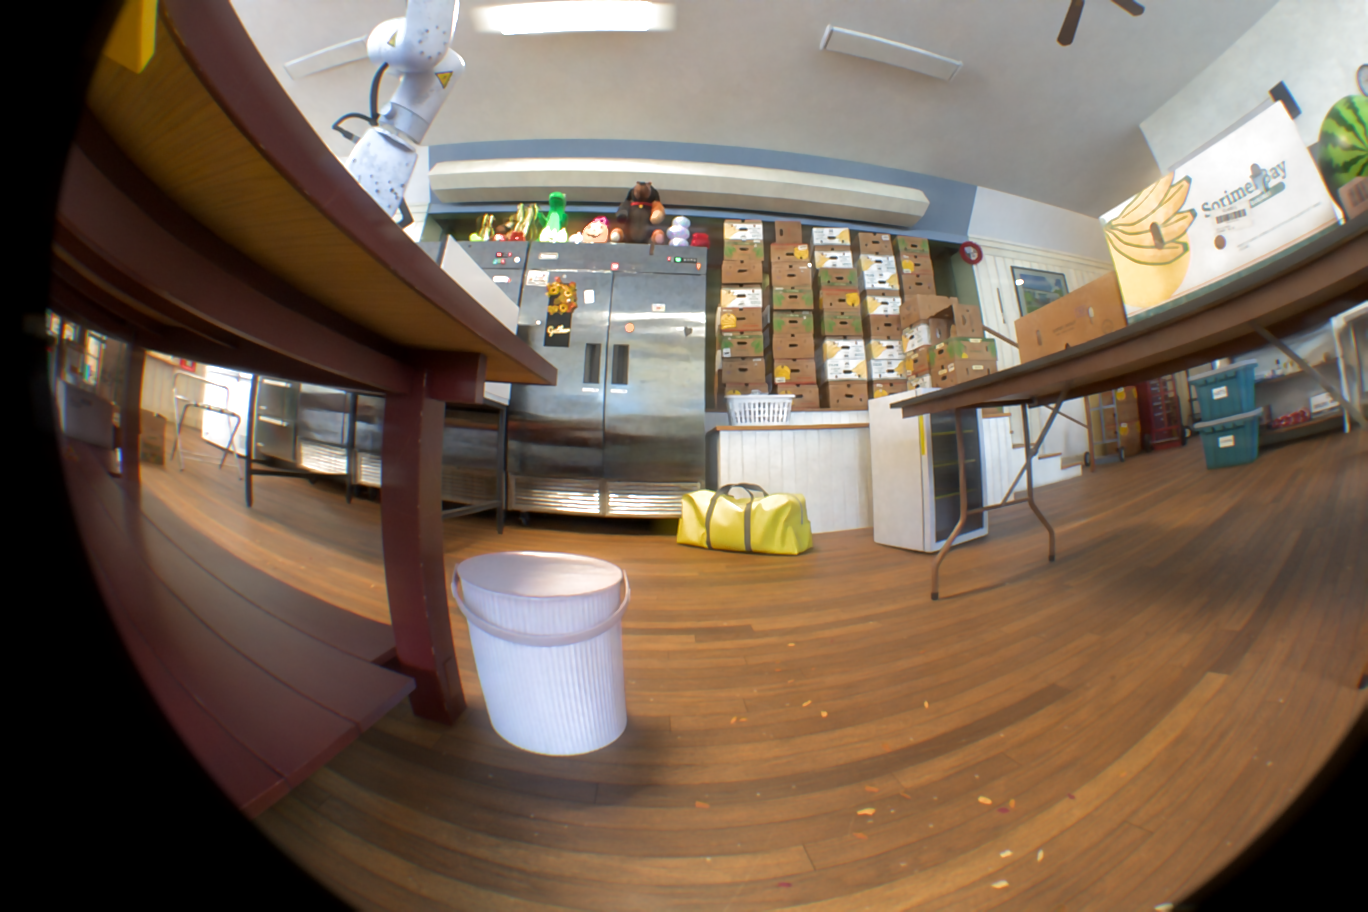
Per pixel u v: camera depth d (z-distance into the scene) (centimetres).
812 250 477.9
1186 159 67.7
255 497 120.3
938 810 30.6
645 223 332.5
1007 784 31.8
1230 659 30.8
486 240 295.2
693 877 20.8
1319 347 147.5
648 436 280.8
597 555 201.4
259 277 27.0
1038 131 388.2
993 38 282.9
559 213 340.5
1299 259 28.3
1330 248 22.6
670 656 92.7
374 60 33.3
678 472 277.8
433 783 24.8
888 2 264.0
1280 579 41.2
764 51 317.1
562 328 288.7
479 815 22.5
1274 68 146.9
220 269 18.3
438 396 62.7
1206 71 231.7
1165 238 56.5
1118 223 67.2
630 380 289.1
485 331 57.1
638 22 272.0
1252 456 168.6
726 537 225.7
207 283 16.5
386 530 51.1
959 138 416.1
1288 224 31.1
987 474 313.3
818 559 202.4
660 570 182.0
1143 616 67.3
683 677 81.2
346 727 18.5
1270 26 130.1
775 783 42.6
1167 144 307.9
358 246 28.1
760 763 48.4
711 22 285.8
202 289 15.9
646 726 58.4
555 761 41.7
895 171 477.6
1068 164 435.4
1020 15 253.7
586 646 54.6
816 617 122.2
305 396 221.7
